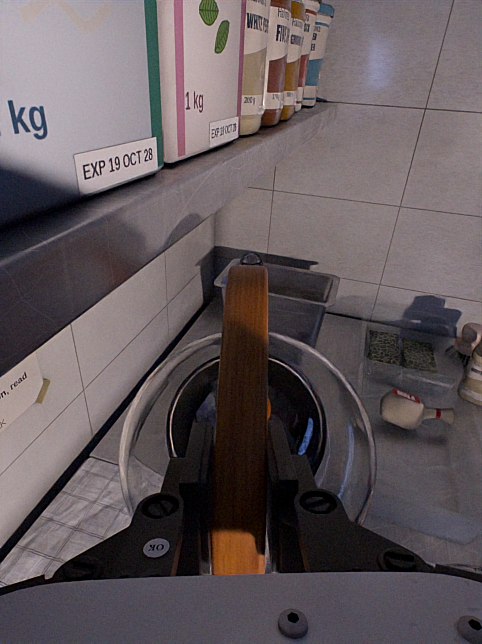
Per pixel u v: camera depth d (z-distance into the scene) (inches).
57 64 4.81
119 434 27.56
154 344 34.21
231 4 9.28
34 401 21.01
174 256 34.54
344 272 41.16
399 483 25.31
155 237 6.96
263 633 2.30
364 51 31.83
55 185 5.19
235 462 4.81
